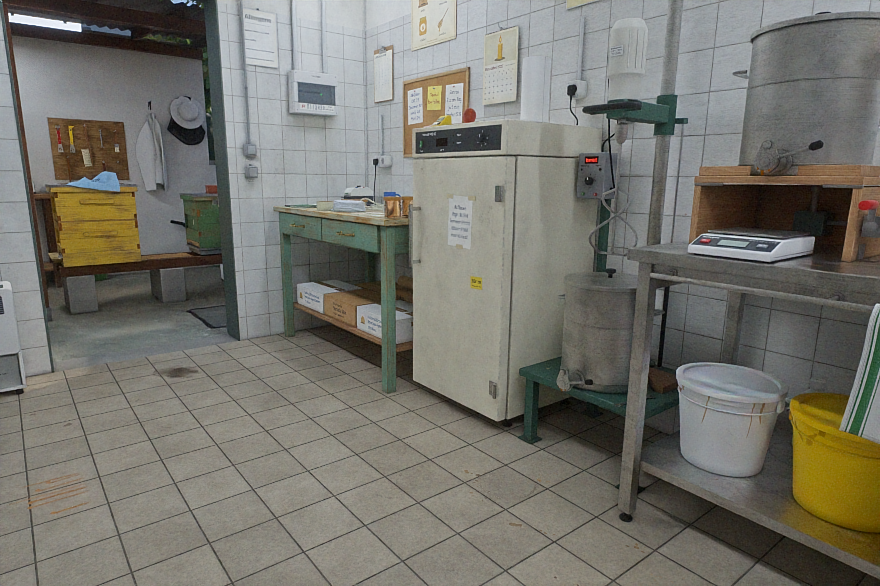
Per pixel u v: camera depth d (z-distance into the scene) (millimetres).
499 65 2762
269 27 3322
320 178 3697
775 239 1330
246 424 2353
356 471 1987
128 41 5496
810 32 1350
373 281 3957
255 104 3356
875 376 1093
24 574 1461
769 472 1621
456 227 2300
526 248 2174
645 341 1582
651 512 1759
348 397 2651
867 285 1126
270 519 1705
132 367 3034
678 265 1439
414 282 2590
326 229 2968
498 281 2141
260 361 3152
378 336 2864
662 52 2121
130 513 1728
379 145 3748
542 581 1454
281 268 3562
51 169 5339
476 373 2313
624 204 2330
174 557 1532
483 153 2118
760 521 1421
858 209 1286
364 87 3782
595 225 2421
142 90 5693
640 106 1776
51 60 5198
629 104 1753
